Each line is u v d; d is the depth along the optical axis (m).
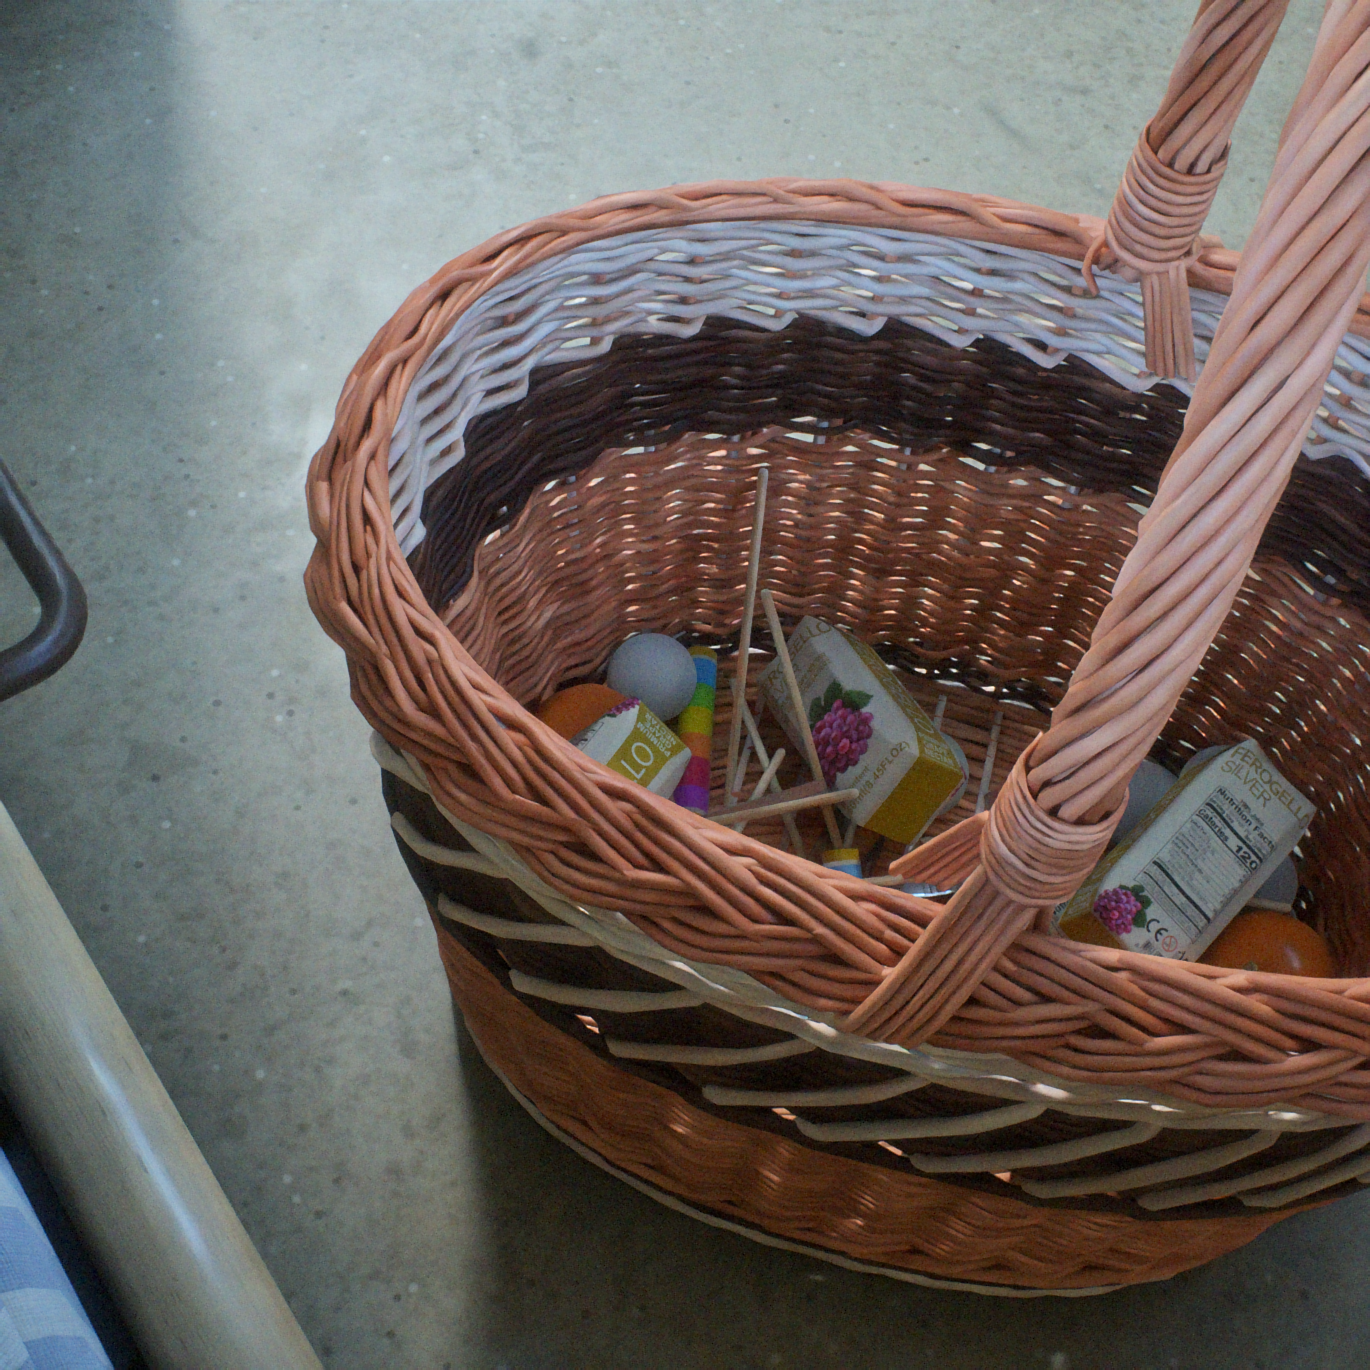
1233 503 0.347
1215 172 0.546
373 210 0.982
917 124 1.052
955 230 0.608
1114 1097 0.508
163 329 0.928
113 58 1.026
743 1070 0.564
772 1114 0.577
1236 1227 0.636
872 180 1.025
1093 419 0.687
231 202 0.977
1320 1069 0.472
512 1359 0.687
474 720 0.496
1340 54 0.334
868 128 1.047
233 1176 0.713
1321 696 0.734
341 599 0.523
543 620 0.753
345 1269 0.699
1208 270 0.602
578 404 0.679
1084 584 0.765
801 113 1.049
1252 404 0.339
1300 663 0.740
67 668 0.823
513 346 0.616
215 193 0.979
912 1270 0.693
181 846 0.783
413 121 1.020
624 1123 0.655
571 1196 0.720
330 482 0.547
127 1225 0.310
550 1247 0.709
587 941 0.538
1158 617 0.367
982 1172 0.573
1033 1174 0.562
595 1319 0.697
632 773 0.709
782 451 0.733
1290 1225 0.738
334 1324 0.688
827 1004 0.476
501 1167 0.724
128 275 0.945
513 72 1.047
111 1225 0.309
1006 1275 0.677
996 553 0.763
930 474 0.736
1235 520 0.351
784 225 0.620
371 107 1.023
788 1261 0.714
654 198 0.597
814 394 0.701
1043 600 0.774
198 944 0.761
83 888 0.770
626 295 0.632
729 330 0.667
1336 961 0.754
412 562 0.606
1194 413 0.347
